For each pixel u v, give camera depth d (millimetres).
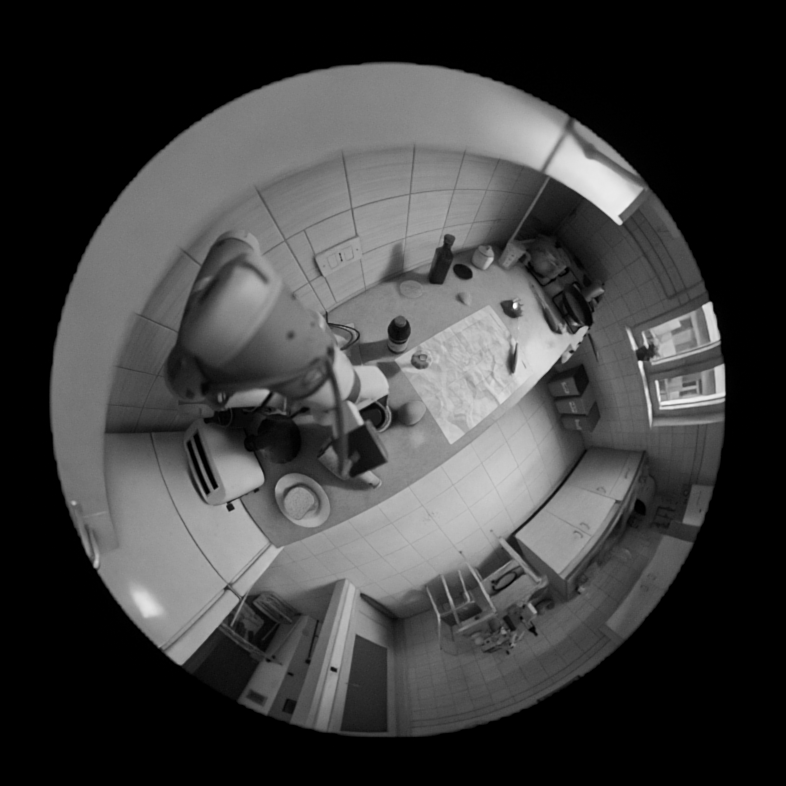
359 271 459
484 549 1319
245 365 75
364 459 168
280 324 76
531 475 1380
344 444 107
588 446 1322
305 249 289
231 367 71
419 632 938
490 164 162
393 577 1298
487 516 1353
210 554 249
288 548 1318
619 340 611
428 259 556
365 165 149
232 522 413
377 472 518
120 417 135
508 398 535
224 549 307
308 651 641
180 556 154
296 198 165
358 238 329
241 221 143
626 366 621
